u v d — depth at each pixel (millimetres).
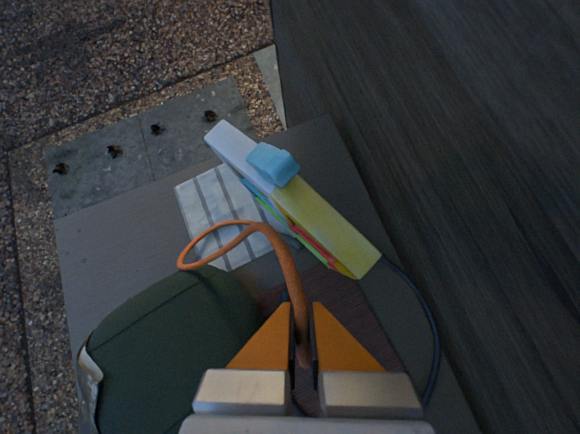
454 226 202
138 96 1271
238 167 137
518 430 227
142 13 1380
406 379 66
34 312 1092
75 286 337
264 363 77
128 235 344
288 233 320
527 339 171
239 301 246
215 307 229
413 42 176
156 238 338
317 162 336
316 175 332
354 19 234
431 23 148
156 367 197
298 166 110
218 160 353
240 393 65
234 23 1297
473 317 220
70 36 1400
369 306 292
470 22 126
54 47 1398
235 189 340
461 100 155
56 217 1173
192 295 226
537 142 116
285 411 62
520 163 127
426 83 177
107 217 353
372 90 247
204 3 1345
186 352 205
